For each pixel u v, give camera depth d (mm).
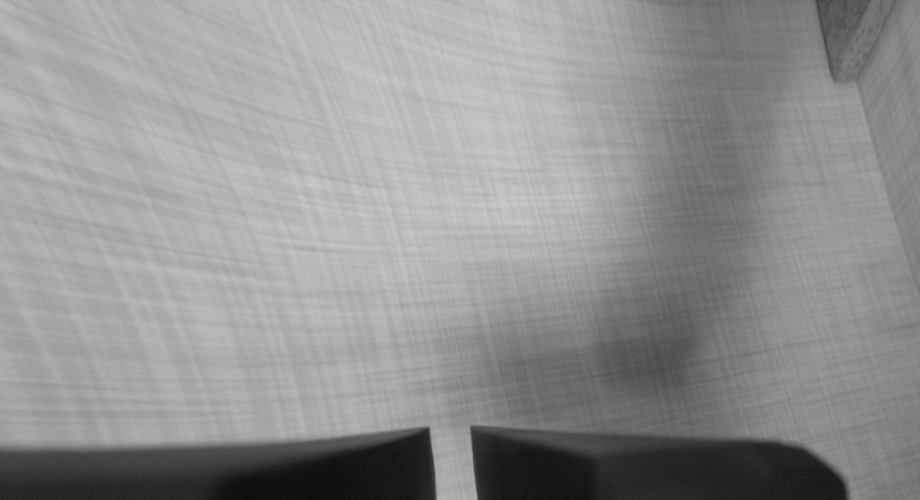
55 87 259
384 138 290
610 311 305
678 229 332
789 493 52
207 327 248
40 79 259
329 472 51
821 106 392
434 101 303
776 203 360
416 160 292
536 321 290
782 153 372
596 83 338
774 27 393
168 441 236
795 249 356
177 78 271
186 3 279
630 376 299
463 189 296
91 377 237
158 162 260
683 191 340
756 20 389
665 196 335
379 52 300
